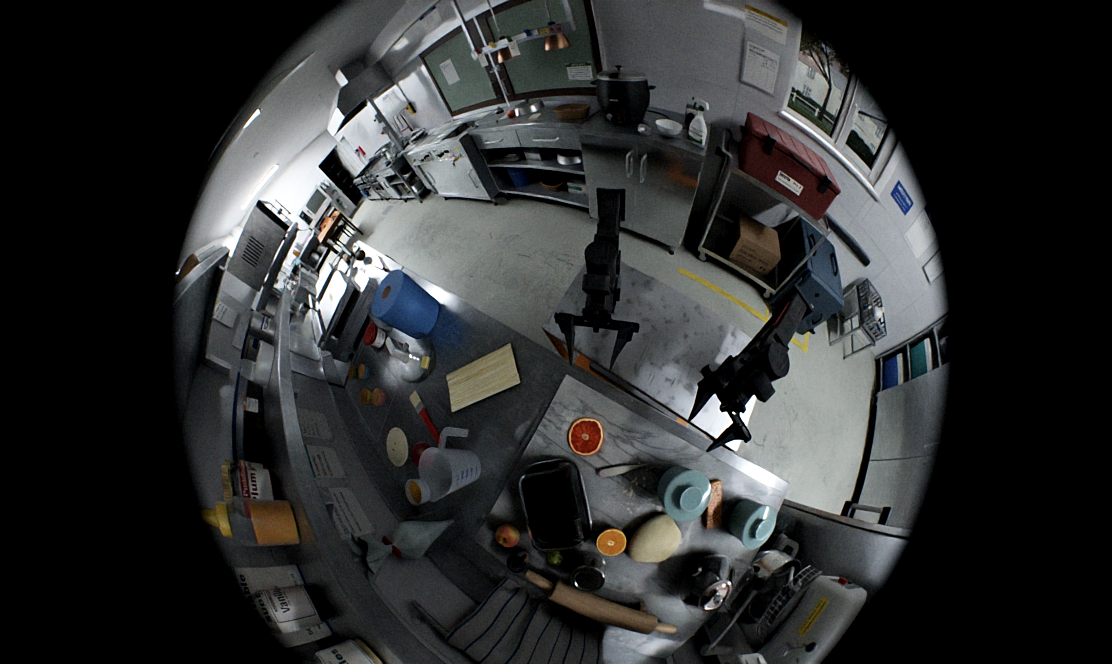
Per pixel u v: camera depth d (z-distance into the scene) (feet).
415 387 2.273
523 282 5.959
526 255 6.226
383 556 0.844
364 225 11.122
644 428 1.635
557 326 2.439
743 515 1.068
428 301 2.305
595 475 1.608
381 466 2.001
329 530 0.351
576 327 2.391
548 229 6.368
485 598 1.136
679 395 1.974
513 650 0.725
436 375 2.249
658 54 1.941
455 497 1.826
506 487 1.709
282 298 1.109
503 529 1.457
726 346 1.983
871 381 2.372
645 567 1.273
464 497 1.812
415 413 2.179
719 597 0.734
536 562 1.457
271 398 0.605
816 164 1.217
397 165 6.839
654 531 1.274
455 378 2.149
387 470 2.029
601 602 1.119
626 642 1.025
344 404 2.329
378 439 2.146
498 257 6.446
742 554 1.059
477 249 6.781
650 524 1.319
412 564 1.186
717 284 4.817
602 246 1.319
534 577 1.279
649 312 2.270
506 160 5.471
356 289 2.634
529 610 1.218
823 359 3.440
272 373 0.685
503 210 7.134
